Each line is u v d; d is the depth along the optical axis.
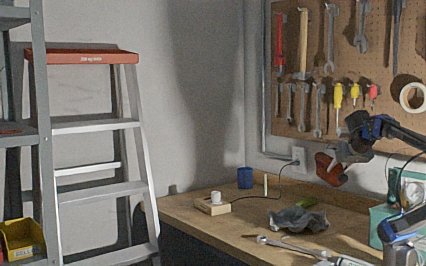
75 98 1.855
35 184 1.795
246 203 1.998
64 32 1.803
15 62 1.708
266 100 2.245
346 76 1.833
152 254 1.810
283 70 2.065
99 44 1.893
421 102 1.591
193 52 2.169
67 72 1.826
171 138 2.144
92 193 1.713
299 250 1.454
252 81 2.315
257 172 2.317
